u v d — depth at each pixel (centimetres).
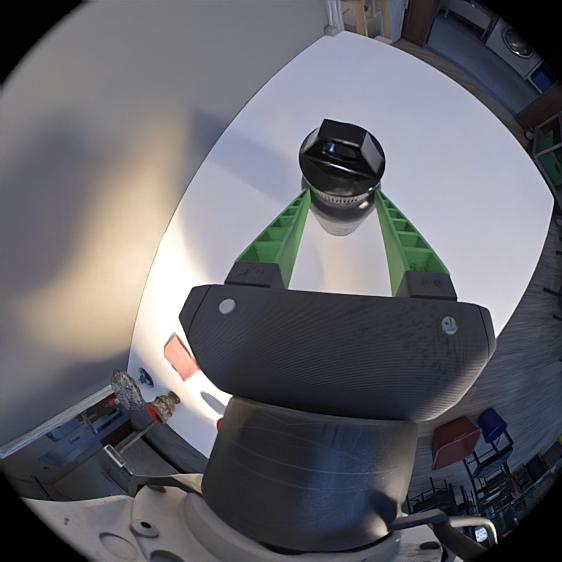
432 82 18.4
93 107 9.8
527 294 62.1
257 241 10.0
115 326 42.7
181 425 55.5
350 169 10.0
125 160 20.9
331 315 5.2
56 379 23.6
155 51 9.5
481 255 23.4
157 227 38.3
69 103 6.1
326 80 25.8
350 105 26.0
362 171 9.7
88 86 6.6
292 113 29.3
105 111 11.9
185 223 39.4
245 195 34.5
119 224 28.2
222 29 11.8
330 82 25.7
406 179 26.1
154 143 23.3
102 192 20.8
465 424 76.3
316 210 15.6
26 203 8.4
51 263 17.0
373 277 30.5
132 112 15.6
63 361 25.8
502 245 21.1
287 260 9.6
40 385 17.4
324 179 10.6
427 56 50.6
